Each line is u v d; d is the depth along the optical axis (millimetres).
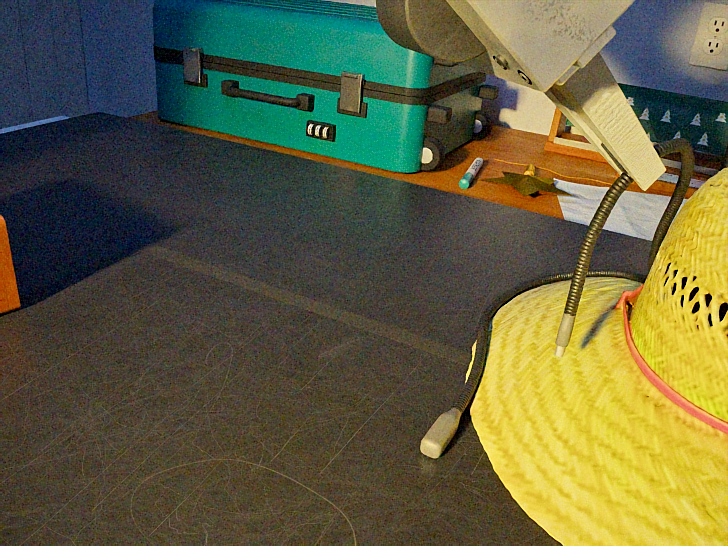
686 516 322
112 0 1760
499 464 372
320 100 1024
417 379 448
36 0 1631
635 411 377
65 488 333
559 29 250
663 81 1222
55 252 577
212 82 1106
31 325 468
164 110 1179
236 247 617
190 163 836
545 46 252
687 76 1199
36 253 572
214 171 814
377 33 942
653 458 350
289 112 1058
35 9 1636
